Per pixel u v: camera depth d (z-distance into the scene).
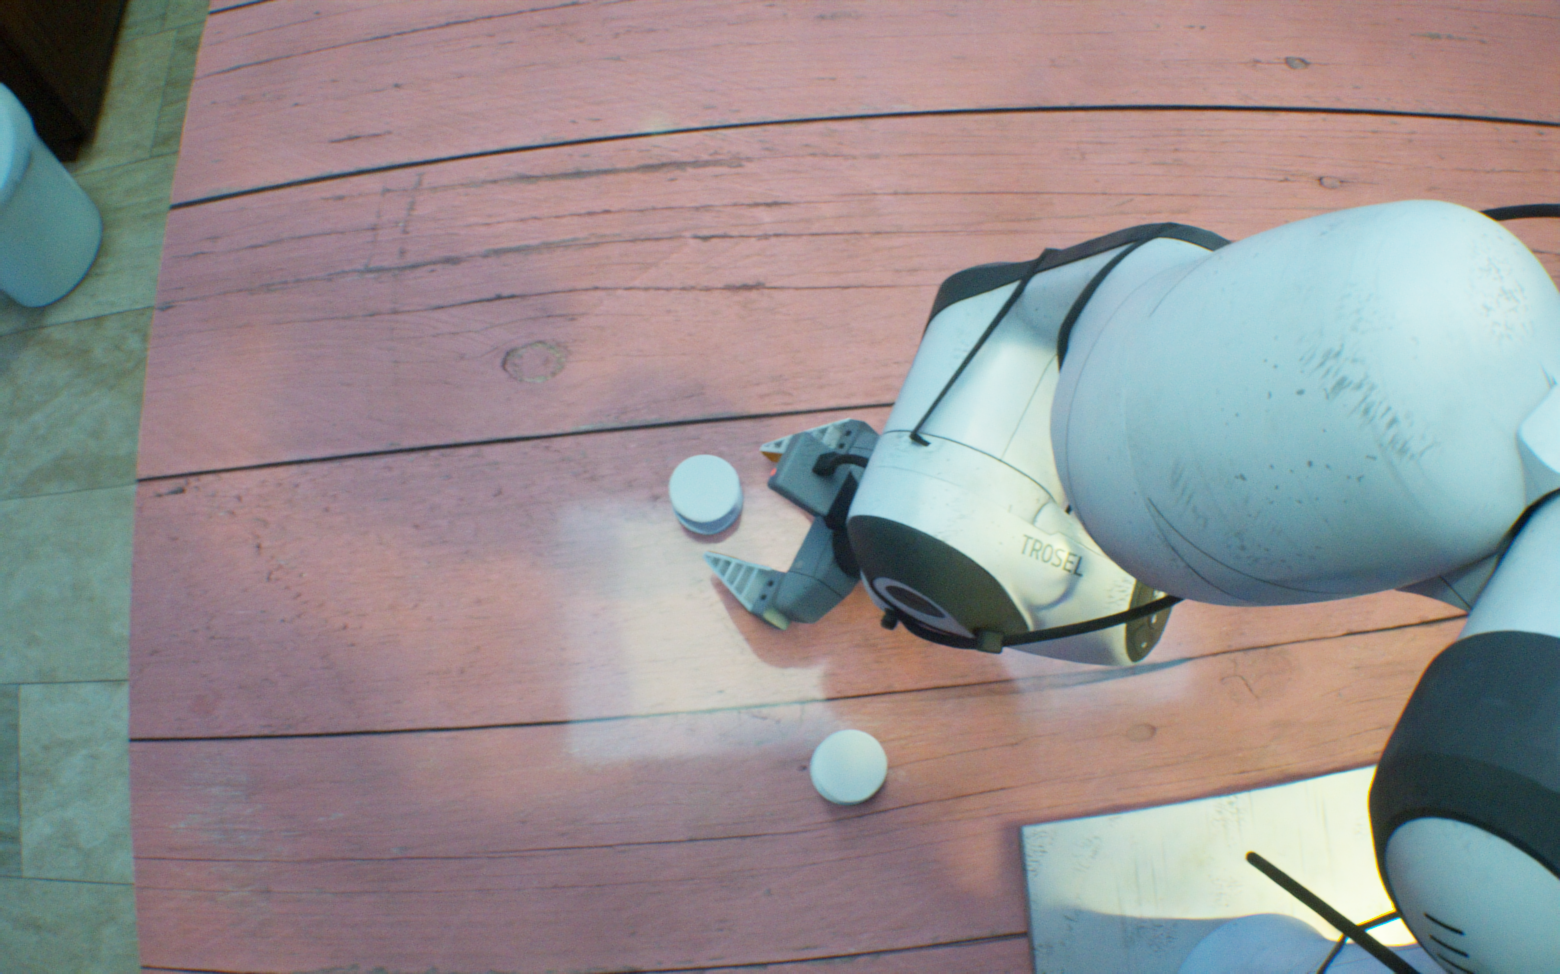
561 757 0.824
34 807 1.494
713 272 0.932
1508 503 0.245
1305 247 0.277
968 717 0.831
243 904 0.788
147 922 0.781
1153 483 0.325
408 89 0.991
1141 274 0.387
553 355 0.913
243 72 1.004
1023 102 0.981
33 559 1.608
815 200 0.951
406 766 0.821
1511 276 0.244
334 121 0.983
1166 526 0.328
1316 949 0.639
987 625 0.580
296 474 0.886
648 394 0.903
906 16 1.009
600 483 0.882
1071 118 0.977
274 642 0.847
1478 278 0.242
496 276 0.933
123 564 1.606
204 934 0.780
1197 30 1.010
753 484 0.882
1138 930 0.772
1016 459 0.556
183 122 1.839
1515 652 0.205
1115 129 0.974
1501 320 0.239
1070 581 0.569
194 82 1.003
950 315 0.589
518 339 0.917
